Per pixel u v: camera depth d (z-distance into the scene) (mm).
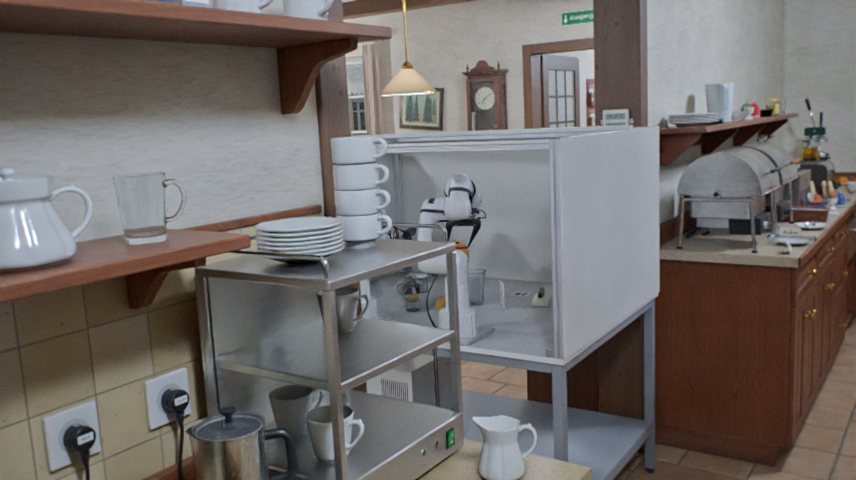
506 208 3467
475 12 6990
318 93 1603
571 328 2376
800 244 3299
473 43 7051
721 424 3336
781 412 3187
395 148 2574
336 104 1643
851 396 3955
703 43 3944
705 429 3380
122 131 1241
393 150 2571
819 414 3752
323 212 1643
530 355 2410
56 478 1168
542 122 6991
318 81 1599
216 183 1403
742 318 3216
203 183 1379
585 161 2413
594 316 2538
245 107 1451
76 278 946
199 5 1113
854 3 5322
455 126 7298
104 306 1220
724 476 3182
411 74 5213
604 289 2606
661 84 3429
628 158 2754
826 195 4680
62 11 925
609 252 2631
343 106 1662
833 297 4054
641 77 3179
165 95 1304
